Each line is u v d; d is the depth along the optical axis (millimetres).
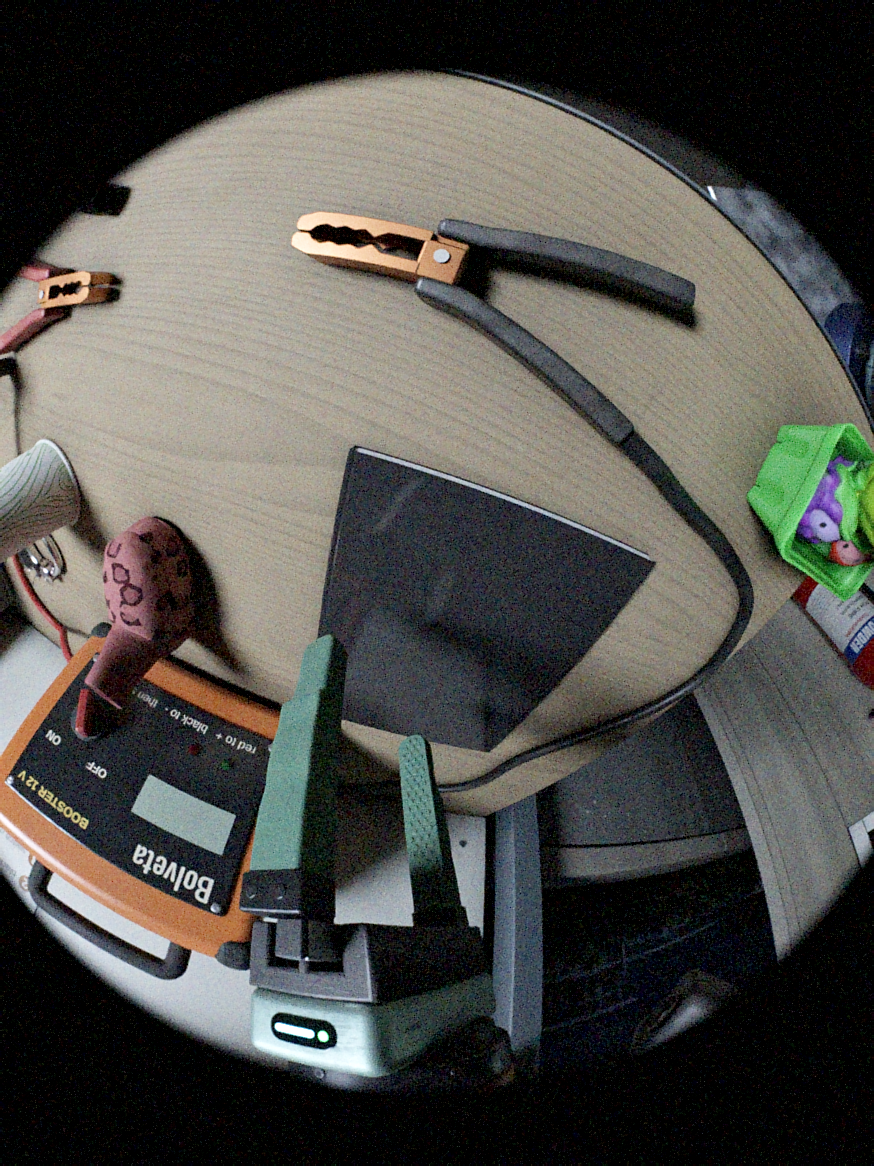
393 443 150
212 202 74
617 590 175
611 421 116
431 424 143
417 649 214
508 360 123
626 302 99
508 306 109
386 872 342
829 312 123
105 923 135
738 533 154
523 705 243
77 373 119
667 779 688
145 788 169
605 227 80
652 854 490
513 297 106
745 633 199
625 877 565
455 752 317
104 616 257
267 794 78
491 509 155
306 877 54
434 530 164
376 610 198
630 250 84
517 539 163
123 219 65
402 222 89
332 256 87
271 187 74
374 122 55
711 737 918
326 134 57
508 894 337
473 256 95
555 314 108
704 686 862
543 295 104
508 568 173
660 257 82
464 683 231
